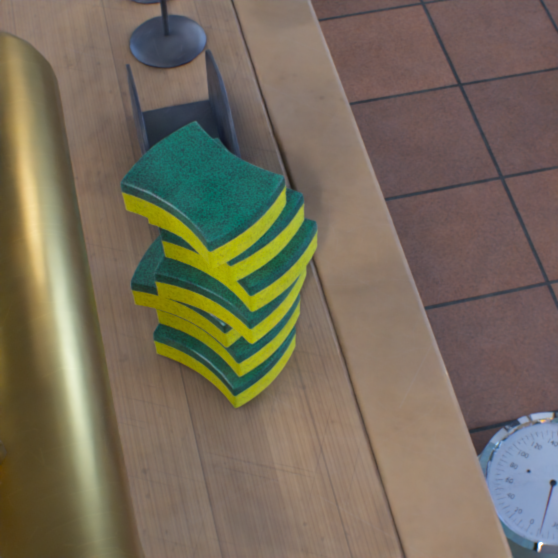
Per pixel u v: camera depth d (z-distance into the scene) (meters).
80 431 0.453
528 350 2.032
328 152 1.060
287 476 0.884
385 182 2.245
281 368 0.933
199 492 0.878
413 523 0.860
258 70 1.120
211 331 0.885
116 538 0.434
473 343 2.042
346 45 2.453
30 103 0.550
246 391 0.907
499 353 2.030
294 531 0.859
